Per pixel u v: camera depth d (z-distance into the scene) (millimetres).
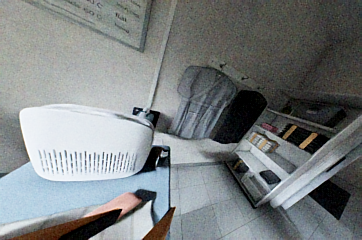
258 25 839
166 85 821
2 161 692
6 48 481
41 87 583
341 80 1128
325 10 971
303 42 1098
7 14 440
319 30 1092
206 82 857
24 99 584
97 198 290
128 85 728
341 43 1209
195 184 1272
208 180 1401
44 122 215
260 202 1136
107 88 694
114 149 294
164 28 643
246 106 1186
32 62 528
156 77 755
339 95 848
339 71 1160
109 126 258
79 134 246
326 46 1258
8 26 455
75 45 550
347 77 1095
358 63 1055
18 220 215
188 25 678
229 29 778
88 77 632
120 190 327
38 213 232
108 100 731
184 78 777
